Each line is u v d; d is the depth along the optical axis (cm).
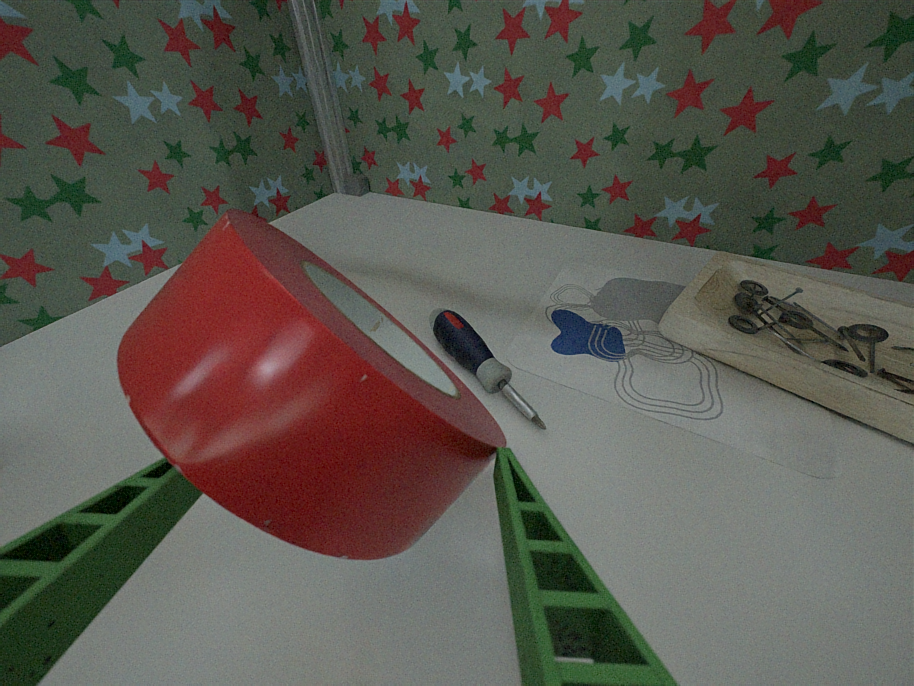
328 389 7.9
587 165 59.0
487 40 54.9
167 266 57.6
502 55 55.2
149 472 8.9
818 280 43.2
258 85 61.7
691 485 28.7
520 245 60.9
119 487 8.3
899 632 21.5
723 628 21.9
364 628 22.3
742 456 30.5
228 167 61.4
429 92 63.6
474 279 53.0
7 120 39.5
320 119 73.0
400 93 66.1
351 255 59.8
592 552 25.2
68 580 6.4
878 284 49.4
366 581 24.2
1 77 38.3
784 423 32.7
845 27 39.1
